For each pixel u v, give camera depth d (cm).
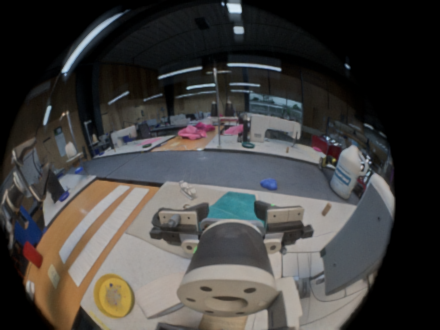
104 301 12.5
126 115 440.2
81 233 29.7
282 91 447.0
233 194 35.0
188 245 10.1
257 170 53.7
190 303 5.2
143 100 504.9
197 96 655.5
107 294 13.9
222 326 10.9
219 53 382.1
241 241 6.2
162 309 8.6
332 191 34.8
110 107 341.0
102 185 57.7
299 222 9.0
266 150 71.5
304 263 16.5
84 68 111.9
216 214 28.8
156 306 8.9
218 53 383.1
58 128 162.6
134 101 451.3
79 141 265.1
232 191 36.1
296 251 19.5
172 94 652.1
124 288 16.2
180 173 56.9
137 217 33.2
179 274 13.6
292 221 9.5
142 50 227.6
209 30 154.0
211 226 9.0
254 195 34.6
